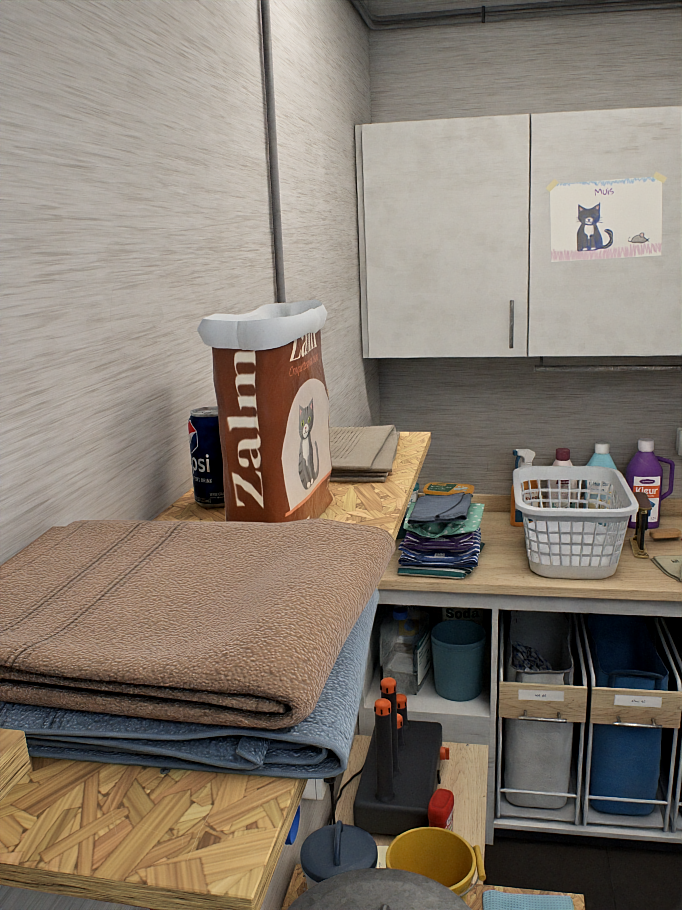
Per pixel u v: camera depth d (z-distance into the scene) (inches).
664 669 91.55
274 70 57.55
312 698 18.20
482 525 104.27
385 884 44.88
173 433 40.80
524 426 106.44
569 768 95.38
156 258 38.45
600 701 88.62
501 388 105.72
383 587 88.99
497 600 87.99
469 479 109.85
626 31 91.73
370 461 43.48
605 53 92.80
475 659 93.84
